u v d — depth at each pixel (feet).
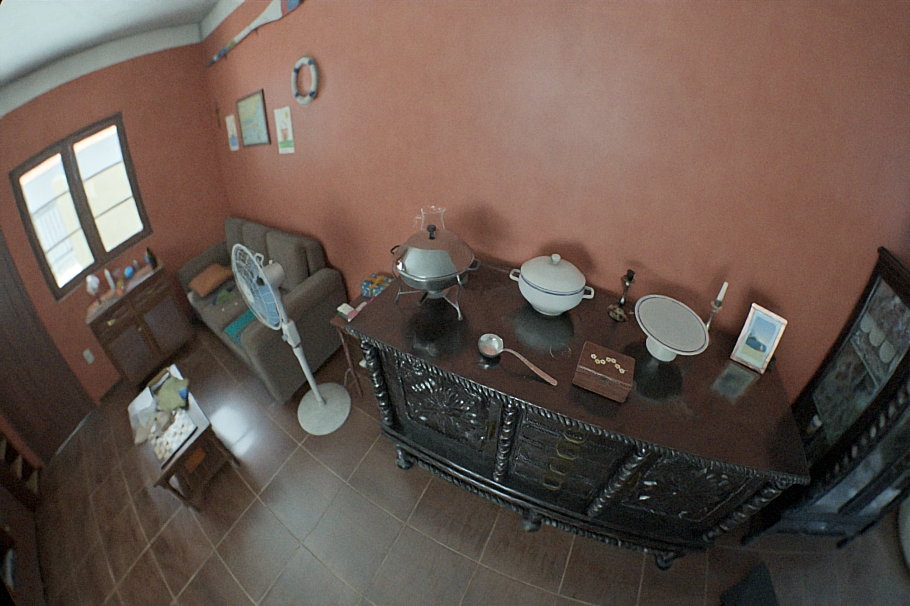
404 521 4.306
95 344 4.328
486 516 4.433
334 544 3.826
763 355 2.622
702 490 2.479
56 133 2.161
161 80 4.738
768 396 2.384
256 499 4.135
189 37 4.965
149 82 4.401
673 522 2.968
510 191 4.169
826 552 2.118
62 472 2.319
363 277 6.589
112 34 2.571
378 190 5.208
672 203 3.212
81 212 3.520
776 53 1.702
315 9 3.822
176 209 6.561
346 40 3.956
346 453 5.225
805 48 1.437
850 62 1.092
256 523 3.780
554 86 3.213
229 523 3.616
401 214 5.240
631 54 2.621
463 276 3.465
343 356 7.258
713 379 2.703
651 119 2.882
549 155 3.679
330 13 3.780
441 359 3.066
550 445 3.163
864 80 1.044
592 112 3.172
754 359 2.708
